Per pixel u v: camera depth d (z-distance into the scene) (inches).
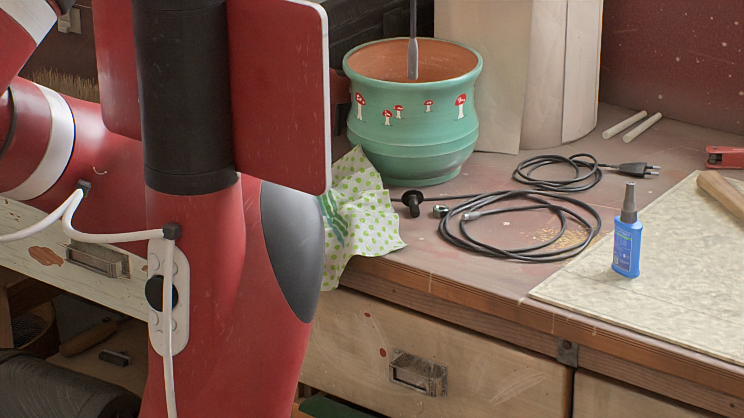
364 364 77.63
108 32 54.86
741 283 71.00
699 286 70.79
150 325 55.12
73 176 57.35
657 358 66.69
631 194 70.27
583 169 82.80
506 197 79.68
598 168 82.49
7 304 98.56
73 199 56.32
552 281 71.35
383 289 75.10
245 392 55.13
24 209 90.06
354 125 80.74
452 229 76.60
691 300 69.64
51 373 89.56
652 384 67.62
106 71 55.67
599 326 68.05
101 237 53.20
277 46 50.30
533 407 72.07
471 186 81.03
